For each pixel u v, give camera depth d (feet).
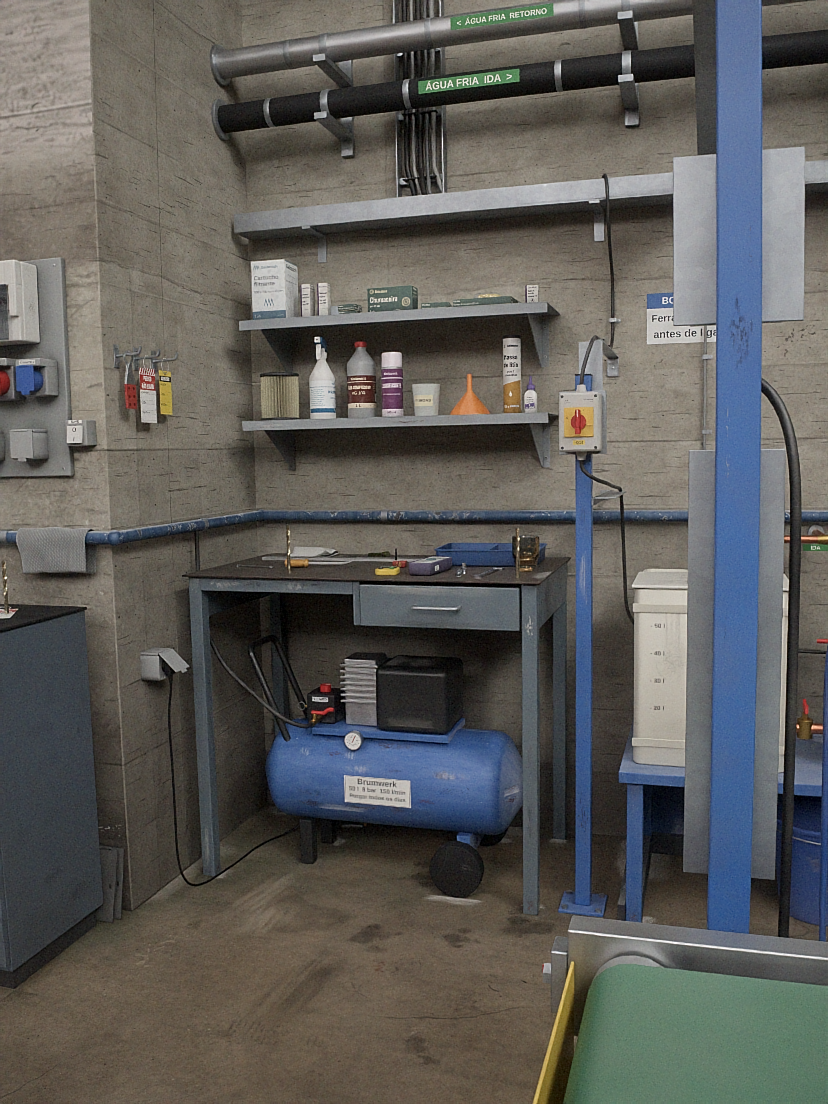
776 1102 2.024
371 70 9.885
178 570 9.181
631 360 9.451
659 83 9.102
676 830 9.500
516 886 8.862
